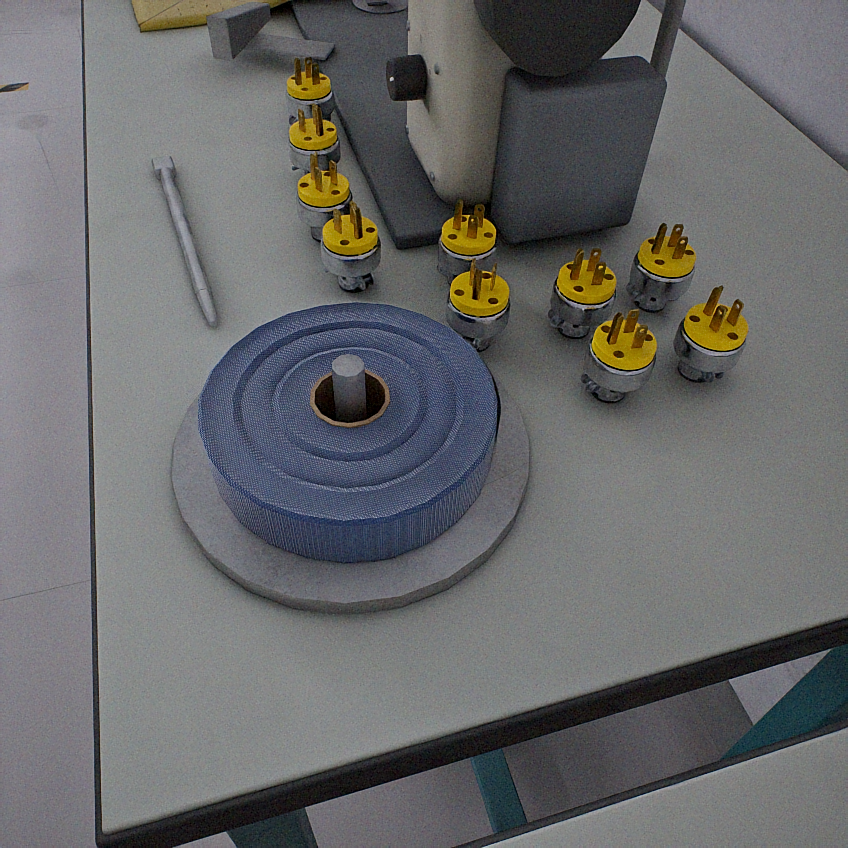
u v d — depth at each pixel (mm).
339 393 370
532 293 511
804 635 360
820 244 557
